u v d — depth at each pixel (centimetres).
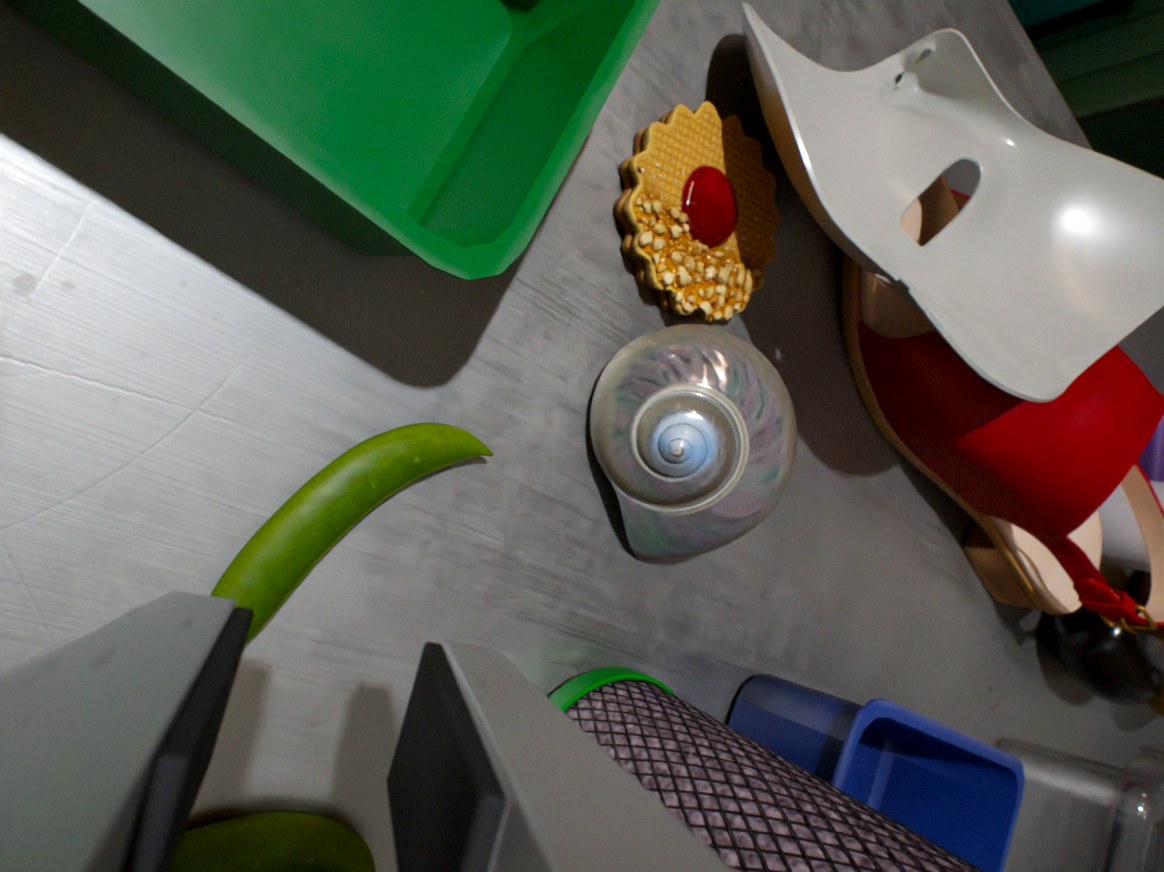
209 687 5.0
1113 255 25.0
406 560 17.7
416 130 17.0
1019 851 38.8
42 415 13.4
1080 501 26.6
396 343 17.2
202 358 14.8
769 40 22.8
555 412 19.9
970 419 25.7
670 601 22.8
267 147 12.2
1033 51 33.9
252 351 15.4
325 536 15.7
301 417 16.0
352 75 16.1
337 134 16.0
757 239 22.6
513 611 19.5
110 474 14.1
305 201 14.3
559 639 20.4
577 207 19.8
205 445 15.0
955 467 27.9
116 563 14.2
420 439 16.8
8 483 13.2
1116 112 133.1
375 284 16.8
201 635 5.8
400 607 17.6
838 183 24.4
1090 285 25.0
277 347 15.6
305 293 15.9
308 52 15.5
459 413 18.2
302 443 16.1
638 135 20.5
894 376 25.9
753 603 25.1
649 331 21.6
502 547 19.2
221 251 14.9
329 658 16.7
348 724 17.1
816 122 24.5
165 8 14.0
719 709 24.4
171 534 14.7
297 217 15.7
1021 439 25.7
